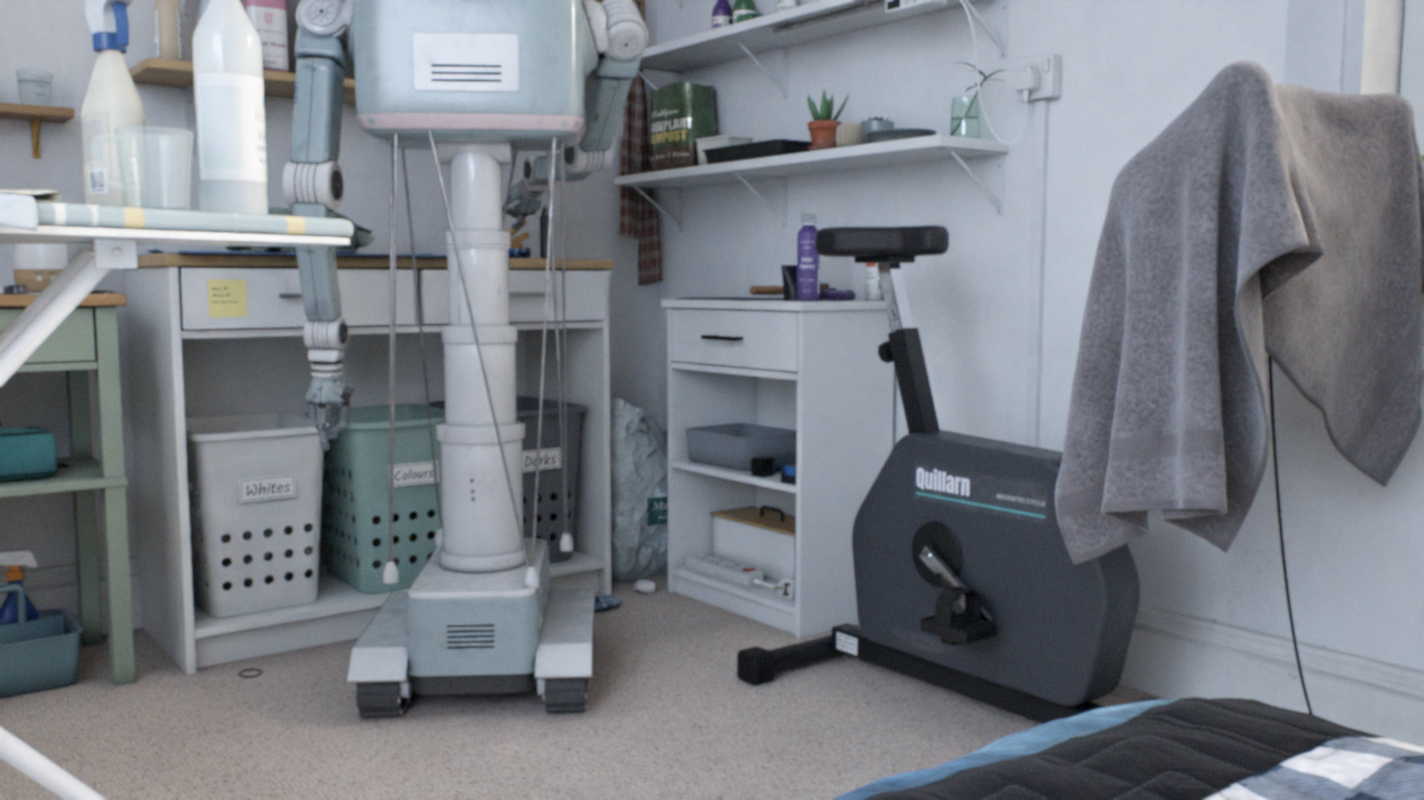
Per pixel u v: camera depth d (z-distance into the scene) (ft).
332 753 6.613
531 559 7.865
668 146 10.634
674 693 7.578
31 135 8.340
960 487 6.993
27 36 8.284
